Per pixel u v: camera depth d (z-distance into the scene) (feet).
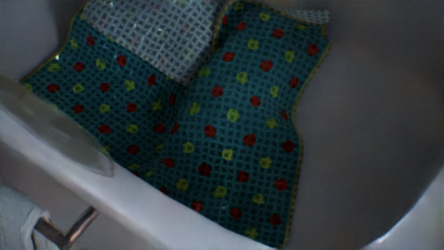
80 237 3.250
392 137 3.380
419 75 3.440
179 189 3.235
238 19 3.415
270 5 3.462
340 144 3.377
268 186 3.255
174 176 3.247
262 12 3.383
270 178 3.254
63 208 3.146
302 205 3.248
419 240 2.622
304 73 3.347
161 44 3.379
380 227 3.099
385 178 3.276
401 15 3.386
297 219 3.219
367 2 3.455
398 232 2.636
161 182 3.200
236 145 3.216
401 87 3.472
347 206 3.234
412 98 3.444
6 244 3.004
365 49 3.540
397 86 3.478
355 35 3.552
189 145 3.242
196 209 3.216
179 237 2.614
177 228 2.628
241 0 3.378
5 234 2.940
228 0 3.434
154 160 3.275
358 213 3.206
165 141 3.365
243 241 2.615
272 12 3.398
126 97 3.458
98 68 3.496
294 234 3.185
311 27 3.593
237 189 3.251
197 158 3.243
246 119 3.203
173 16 3.367
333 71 3.536
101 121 3.399
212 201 3.236
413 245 2.613
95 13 3.418
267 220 3.206
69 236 2.800
